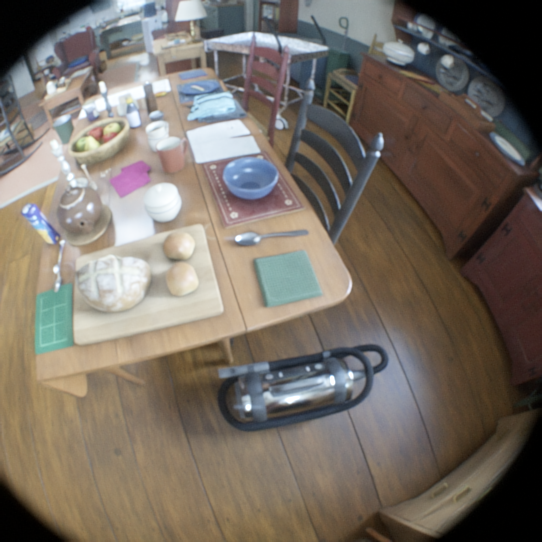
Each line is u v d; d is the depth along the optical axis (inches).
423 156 60.09
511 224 40.61
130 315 23.40
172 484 39.60
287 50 39.70
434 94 47.10
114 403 46.72
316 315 56.14
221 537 34.37
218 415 46.56
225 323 24.08
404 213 70.77
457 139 46.54
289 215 30.11
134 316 23.36
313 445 43.61
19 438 39.87
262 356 52.11
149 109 41.17
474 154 42.58
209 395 48.37
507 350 49.66
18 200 76.91
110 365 22.02
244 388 39.68
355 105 78.59
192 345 23.22
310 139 34.29
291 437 44.51
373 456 41.70
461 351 50.88
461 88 48.00
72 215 25.31
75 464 39.38
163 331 23.66
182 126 40.12
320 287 25.82
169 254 25.27
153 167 34.63
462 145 45.86
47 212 72.22
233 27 171.86
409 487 37.35
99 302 21.67
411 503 31.79
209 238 28.50
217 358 51.87
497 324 53.48
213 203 30.94
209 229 29.08
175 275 23.13
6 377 46.67
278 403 38.68
